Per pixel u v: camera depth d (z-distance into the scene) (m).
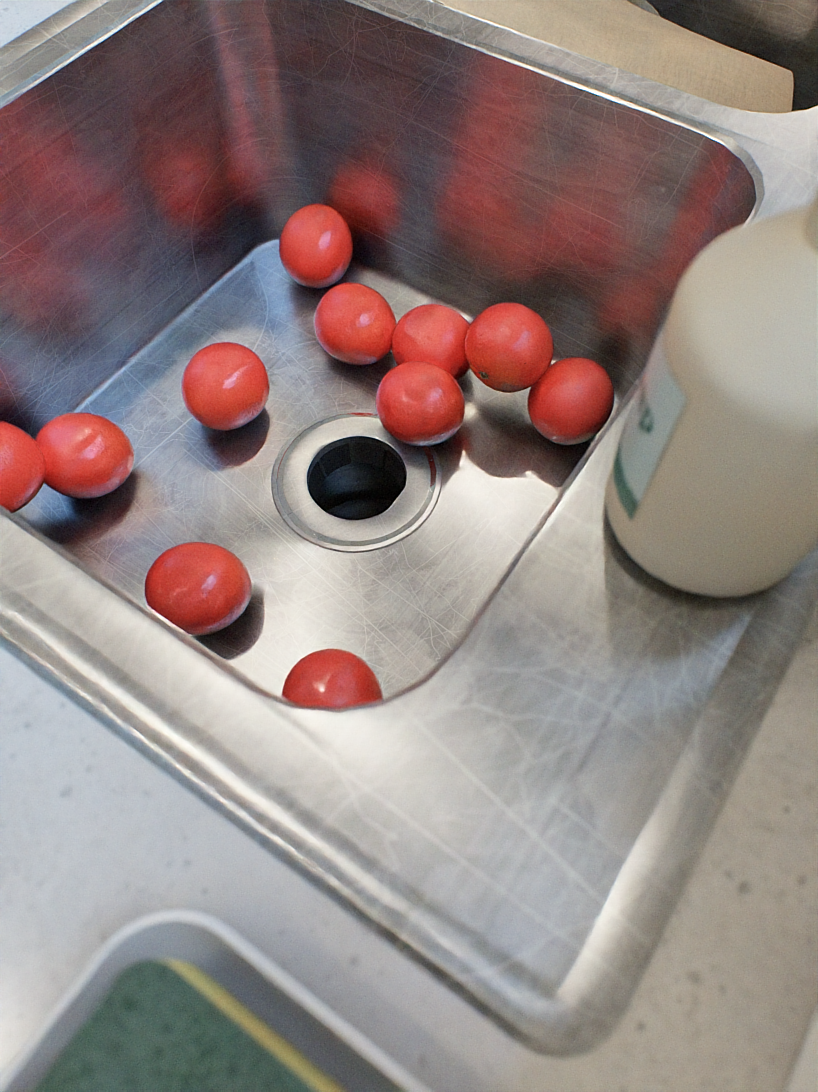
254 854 0.236
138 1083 0.170
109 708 0.254
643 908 0.224
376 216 0.575
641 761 0.246
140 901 0.230
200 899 0.230
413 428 0.501
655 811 0.238
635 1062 0.210
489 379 0.507
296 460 0.533
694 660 0.262
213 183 0.564
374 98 0.501
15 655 0.265
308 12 0.483
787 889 0.230
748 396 0.188
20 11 0.457
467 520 0.511
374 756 0.247
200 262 0.590
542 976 0.218
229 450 0.539
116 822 0.241
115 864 0.235
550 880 0.230
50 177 0.456
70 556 0.285
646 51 0.565
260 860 0.235
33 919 0.228
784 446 0.193
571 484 0.296
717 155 0.402
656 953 0.222
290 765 0.246
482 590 0.486
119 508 0.517
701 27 0.701
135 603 0.276
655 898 0.226
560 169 0.461
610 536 0.284
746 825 0.239
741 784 0.245
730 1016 0.215
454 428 0.512
